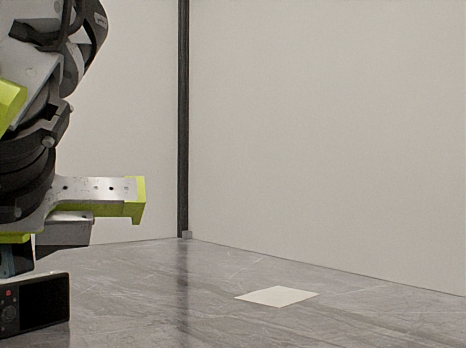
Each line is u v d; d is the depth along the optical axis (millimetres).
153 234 1380
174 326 689
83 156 1270
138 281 928
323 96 1050
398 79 920
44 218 378
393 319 722
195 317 727
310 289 882
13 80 301
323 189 1055
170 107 1395
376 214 960
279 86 1144
